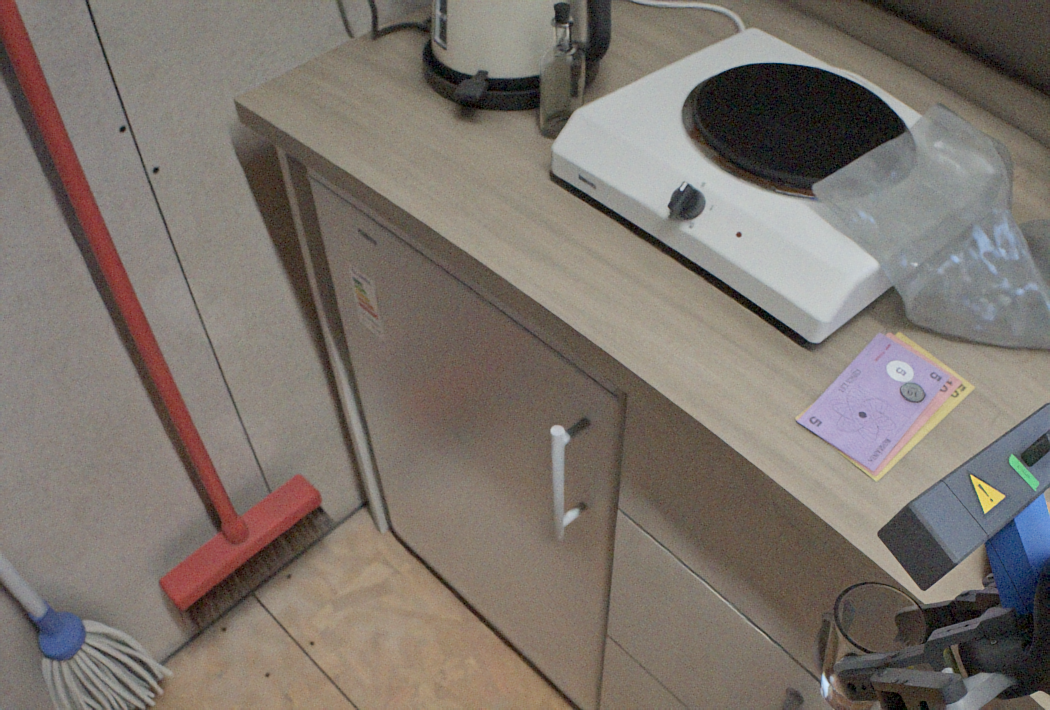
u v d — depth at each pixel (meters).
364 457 1.526
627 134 0.772
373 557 1.696
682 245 0.772
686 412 0.724
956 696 0.386
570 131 0.794
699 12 0.990
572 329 0.763
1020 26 0.837
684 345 0.753
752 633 0.906
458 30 0.836
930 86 0.935
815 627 0.815
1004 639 0.402
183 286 1.117
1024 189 0.859
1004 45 0.868
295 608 1.654
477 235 0.810
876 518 0.684
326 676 1.606
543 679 1.597
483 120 0.887
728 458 0.723
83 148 0.881
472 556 1.447
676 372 0.740
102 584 1.369
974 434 0.719
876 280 0.725
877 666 0.465
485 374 1.025
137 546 1.374
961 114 0.913
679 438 0.784
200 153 0.995
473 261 0.803
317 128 0.888
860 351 0.753
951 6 0.879
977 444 0.715
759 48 0.843
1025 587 0.396
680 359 0.746
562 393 0.931
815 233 0.719
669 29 0.970
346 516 1.742
